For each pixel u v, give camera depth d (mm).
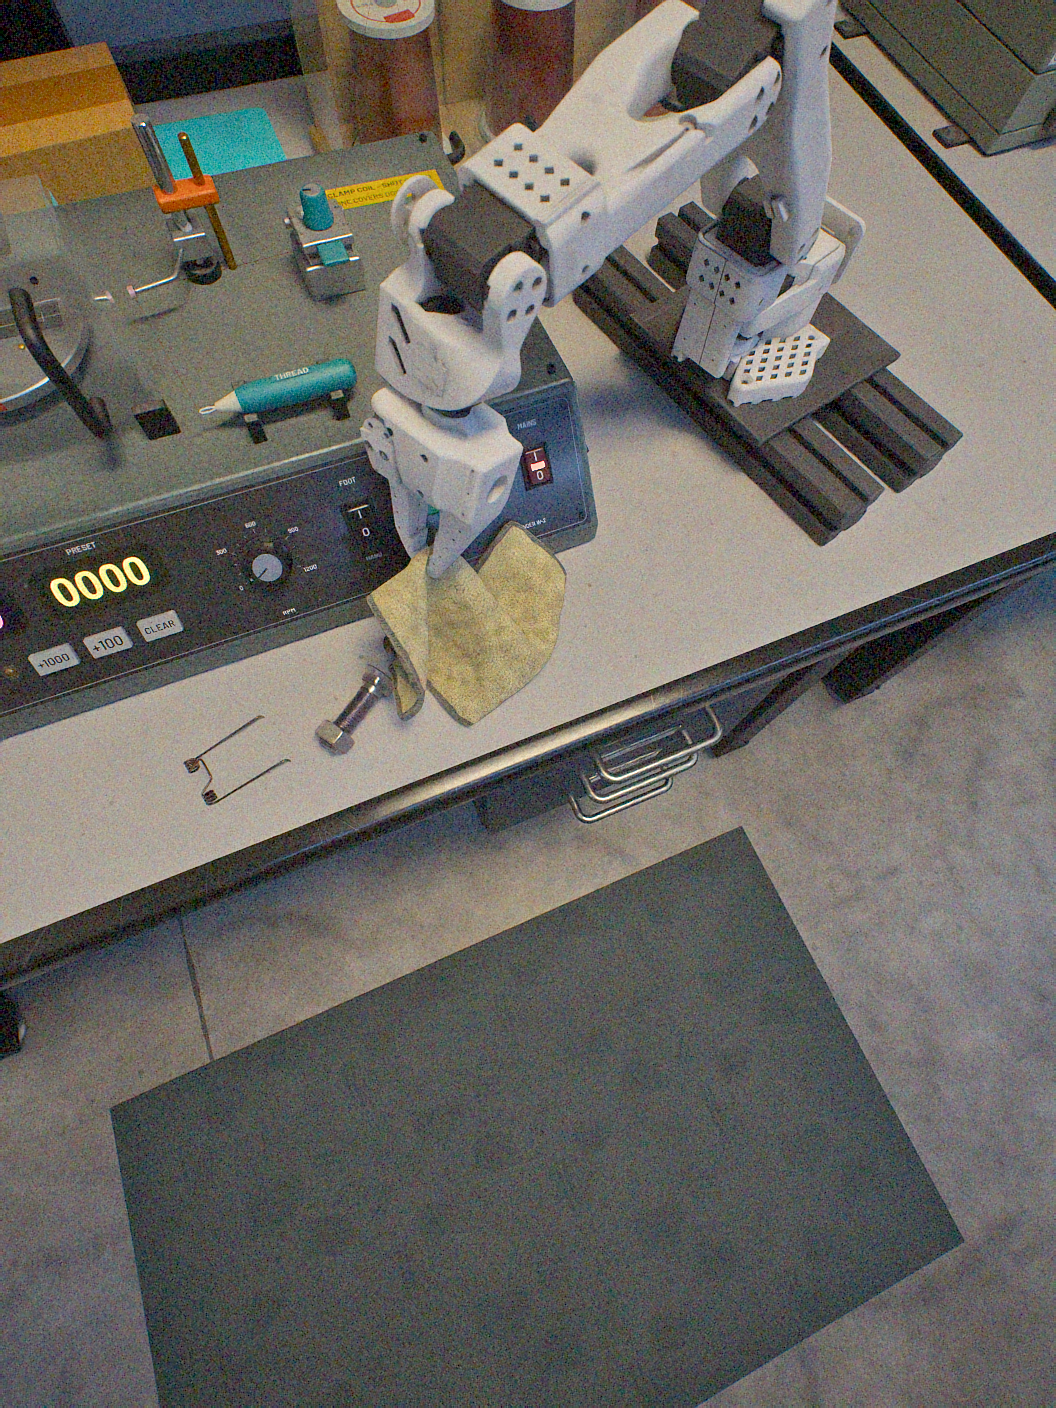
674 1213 1000
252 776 421
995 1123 1066
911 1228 1008
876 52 733
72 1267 951
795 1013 1105
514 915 1143
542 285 252
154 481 383
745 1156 1030
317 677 447
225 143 628
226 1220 973
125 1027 1058
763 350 487
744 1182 1018
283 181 478
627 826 1207
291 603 428
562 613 473
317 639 457
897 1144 1046
